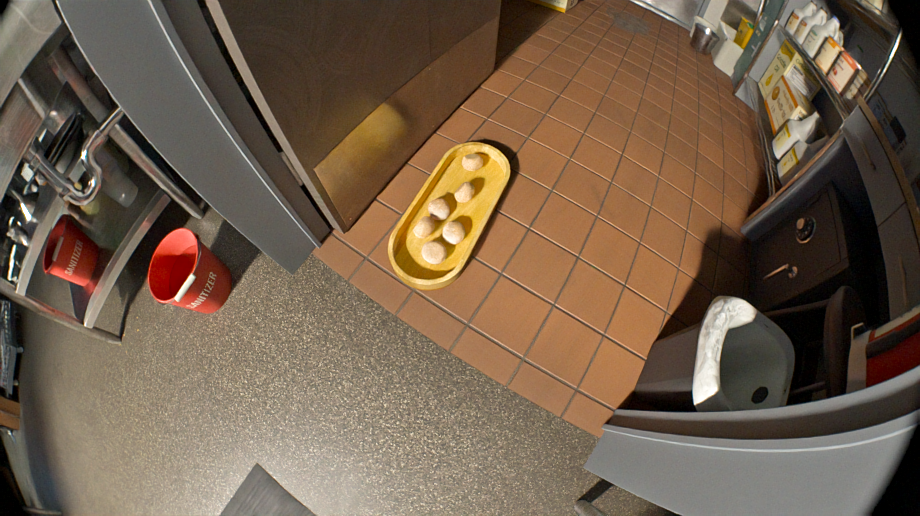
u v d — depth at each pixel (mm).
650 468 366
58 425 405
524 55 1239
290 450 592
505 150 972
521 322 738
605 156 969
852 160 303
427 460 597
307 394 659
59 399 477
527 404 652
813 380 455
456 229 787
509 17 1435
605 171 940
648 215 871
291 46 386
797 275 503
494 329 732
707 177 948
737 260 793
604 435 594
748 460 187
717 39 1300
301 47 404
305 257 807
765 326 400
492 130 1012
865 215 319
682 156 989
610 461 493
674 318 726
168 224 876
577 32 1389
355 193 782
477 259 813
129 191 711
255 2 282
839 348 223
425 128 930
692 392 421
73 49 487
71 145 355
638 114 1082
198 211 850
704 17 1488
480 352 709
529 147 979
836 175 385
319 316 746
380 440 617
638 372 668
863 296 258
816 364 475
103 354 635
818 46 396
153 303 742
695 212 875
